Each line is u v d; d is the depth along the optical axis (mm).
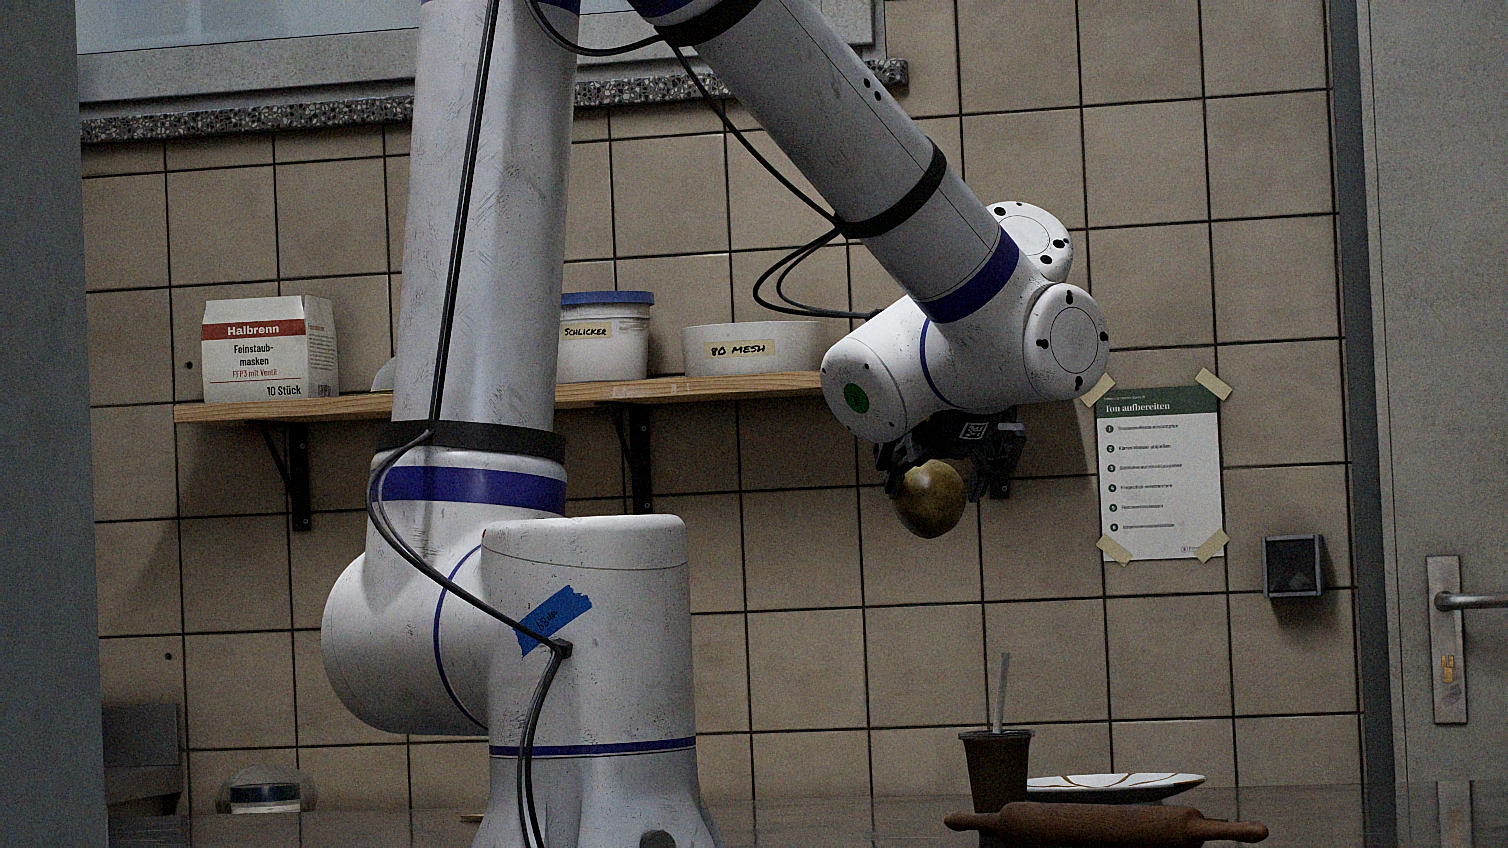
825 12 4859
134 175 4947
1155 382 4617
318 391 4756
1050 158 4655
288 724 4875
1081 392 3186
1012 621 4652
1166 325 4615
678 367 4762
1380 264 4529
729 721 4734
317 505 4873
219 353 4740
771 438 4731
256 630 4891
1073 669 4632
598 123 4796
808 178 3100
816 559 4713
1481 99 4505
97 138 4927
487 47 2953
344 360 4869
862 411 3290
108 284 4950
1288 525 4574
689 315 4760
